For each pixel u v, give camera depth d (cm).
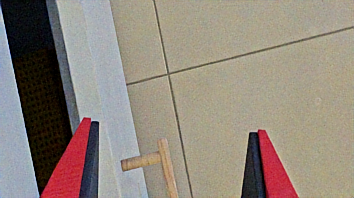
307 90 118.2
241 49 117.8
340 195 118.9
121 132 62.2
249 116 118.3
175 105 118.1
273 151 16.6
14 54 75.5
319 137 118.5
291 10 117.7
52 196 14.8
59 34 54.7
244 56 117.9
